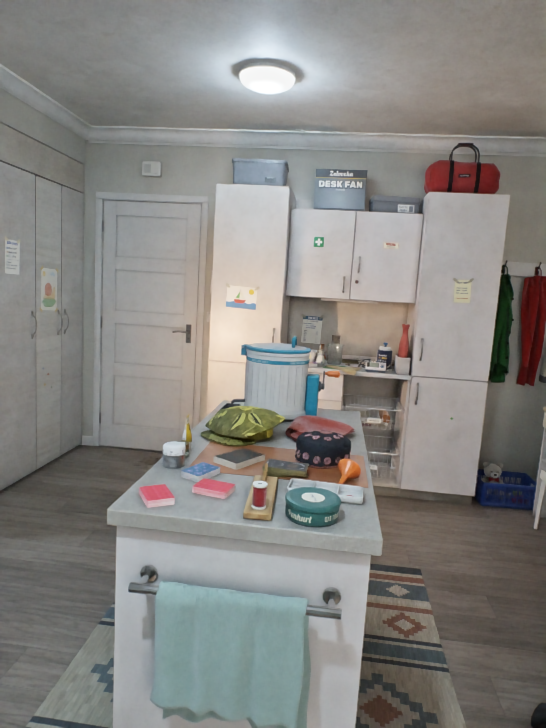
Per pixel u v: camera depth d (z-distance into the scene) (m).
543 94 2.944
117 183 4.193
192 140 4.065
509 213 3.869
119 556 1.207
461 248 3.442
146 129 4.042
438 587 2.621
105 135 4.137
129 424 4.467
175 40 2.560
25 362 3.592
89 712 1.734
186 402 4.365
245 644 1.102
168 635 1.113
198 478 1.360
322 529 1.136
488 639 2.241
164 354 4.348
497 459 4.114
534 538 3.237
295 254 3.716
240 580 1.178
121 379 4.423
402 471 3.684
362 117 3.509
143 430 4.444
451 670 2.040
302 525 1.150
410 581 2.653
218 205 3.596
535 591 2.639
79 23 2.447
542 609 2.486
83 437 4.504
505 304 3.824
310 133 3.893
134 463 4.136
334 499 1.192
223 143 4.044
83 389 4.459
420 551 2.983
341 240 3.665
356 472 1.416
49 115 3.632
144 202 4.189
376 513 1.236
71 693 1.809
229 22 2.354
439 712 1.823
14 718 1.698
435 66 2.673
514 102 3.087
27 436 3.684
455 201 3.408
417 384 3.584
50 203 3.748
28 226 3.507
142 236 4.241
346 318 4.105
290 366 2.017
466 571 2.793
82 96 3.431
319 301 4.113
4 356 3.357
